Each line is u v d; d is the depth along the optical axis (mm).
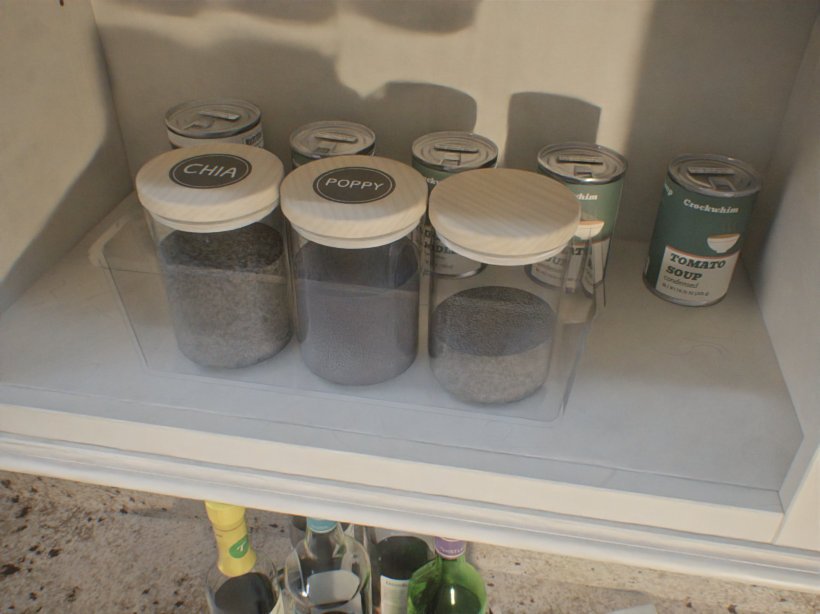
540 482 440
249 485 476
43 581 942
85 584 940
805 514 420
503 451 458
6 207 550
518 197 441
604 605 936
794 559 435
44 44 570
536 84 602
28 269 582
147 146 694
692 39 563
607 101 601
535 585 956
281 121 657
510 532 455
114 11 624
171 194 433
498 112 621
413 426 473
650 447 463
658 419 484
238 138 578
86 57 625
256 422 473
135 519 1023
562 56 586
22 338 534
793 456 460
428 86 618
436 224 426
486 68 601
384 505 466
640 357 535
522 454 456
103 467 487
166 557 975
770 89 575
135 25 628
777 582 436
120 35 635
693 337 556
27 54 553
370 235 420
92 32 629
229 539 699
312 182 450
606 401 496
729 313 582
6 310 561
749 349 546
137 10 620
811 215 506
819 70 522
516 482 444
